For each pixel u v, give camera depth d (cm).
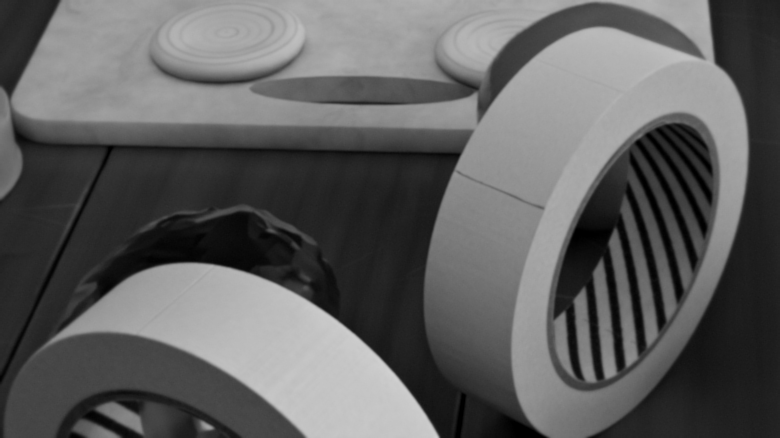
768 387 56.4
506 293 48.6
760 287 60.6
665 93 50.6
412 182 66.5
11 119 67.3
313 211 65.2
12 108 69.8
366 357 41.3
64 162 68.4
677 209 55.9
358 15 74.9
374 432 40.5
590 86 49.3
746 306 59.8
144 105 69.4
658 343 55.4
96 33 74.3
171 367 40.7
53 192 66.7
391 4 75.6
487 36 71.8
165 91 70.3
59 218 65.3
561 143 48.4
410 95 71.0
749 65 72.8
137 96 70.0
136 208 65.7
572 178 48.4
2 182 66.3
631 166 56.5
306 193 66.1
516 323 48.8
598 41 51.2
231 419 40.5
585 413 53.5
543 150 48.5
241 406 40.1
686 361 57.5
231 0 74.8
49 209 65.8
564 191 48.3
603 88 49.2
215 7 74.3
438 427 55.3
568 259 62.3
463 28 72.2
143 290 42.8
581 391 52.8
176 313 41.3
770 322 59.0
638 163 56.3
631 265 56.7
